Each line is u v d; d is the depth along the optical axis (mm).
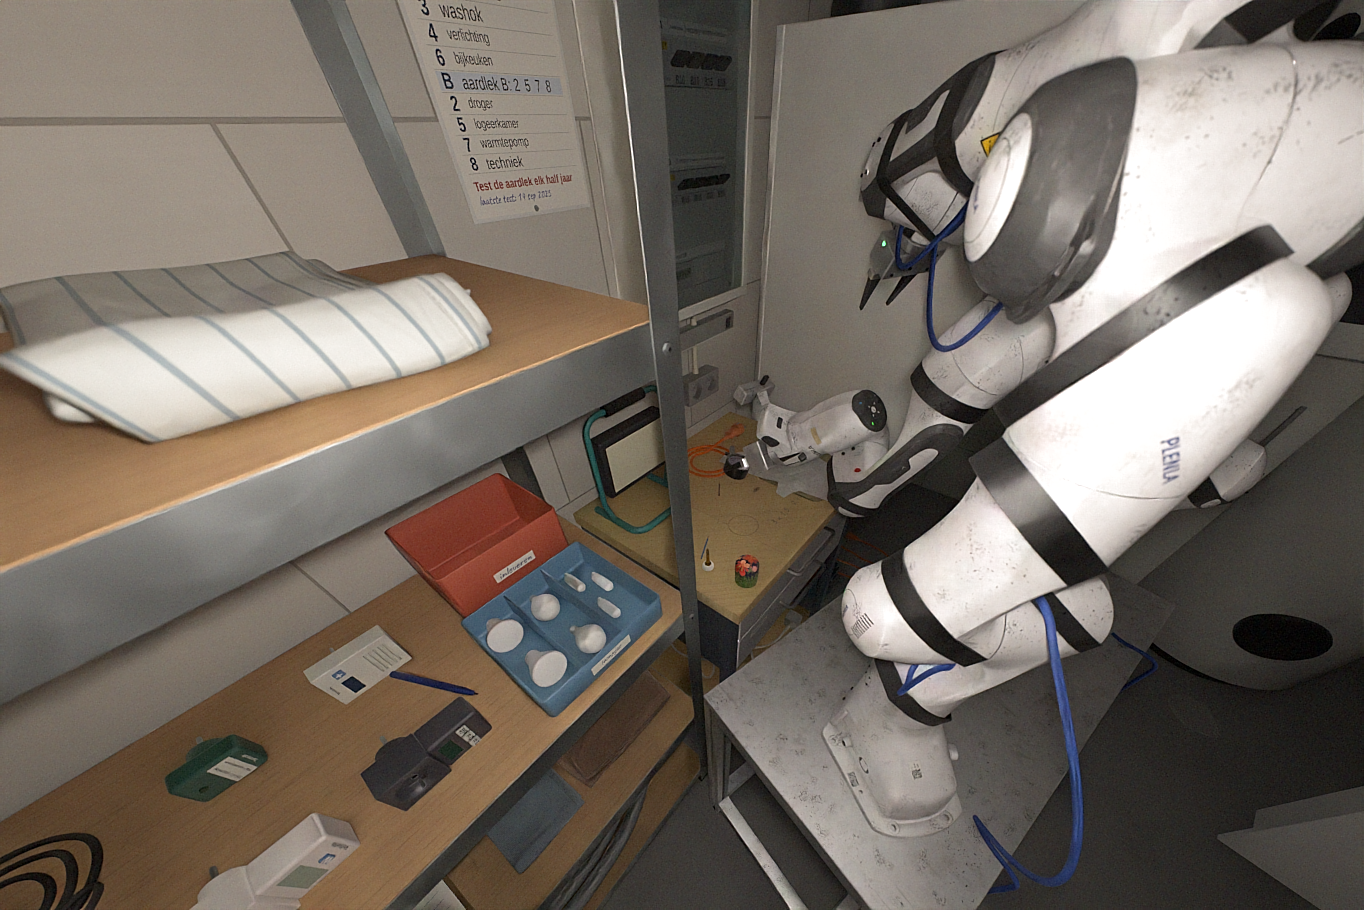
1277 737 1417
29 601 160
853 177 840
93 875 422
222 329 196
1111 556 283
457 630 630
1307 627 1245
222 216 408
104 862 435
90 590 171
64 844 446
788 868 1188
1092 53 251
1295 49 191
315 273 380
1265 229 195
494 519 766
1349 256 219
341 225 473
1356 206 202
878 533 2149
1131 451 228
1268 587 1281
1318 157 192
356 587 660
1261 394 199
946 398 505
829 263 959
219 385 199
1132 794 1304
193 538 187
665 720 950
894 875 537
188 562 190
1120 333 213
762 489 992
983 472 294
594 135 632
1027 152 219
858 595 402
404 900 423
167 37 347
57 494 184
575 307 364
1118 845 1214
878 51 718
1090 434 236
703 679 1415
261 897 376
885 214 541
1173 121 195
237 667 584
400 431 233
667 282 330
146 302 285
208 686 568
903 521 2211
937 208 511
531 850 774
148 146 362
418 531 666
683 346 956
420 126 487
